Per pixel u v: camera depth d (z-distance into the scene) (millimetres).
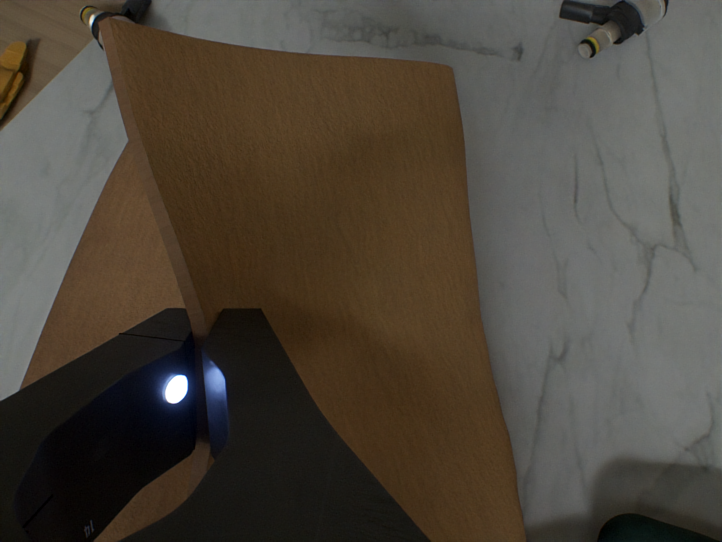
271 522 74
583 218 269
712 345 246
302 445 89
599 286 256
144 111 129
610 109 294
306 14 315
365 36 310
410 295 191
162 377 117
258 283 155
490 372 210
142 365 112
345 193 181
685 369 242
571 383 239
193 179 138
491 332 247
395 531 73
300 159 171
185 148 138
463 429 187
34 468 86
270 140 163
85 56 302
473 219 268
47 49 307
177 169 134
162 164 129
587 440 230
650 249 263
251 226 154
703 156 283
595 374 240
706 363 243
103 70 298
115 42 125
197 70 145
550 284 256
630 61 306
